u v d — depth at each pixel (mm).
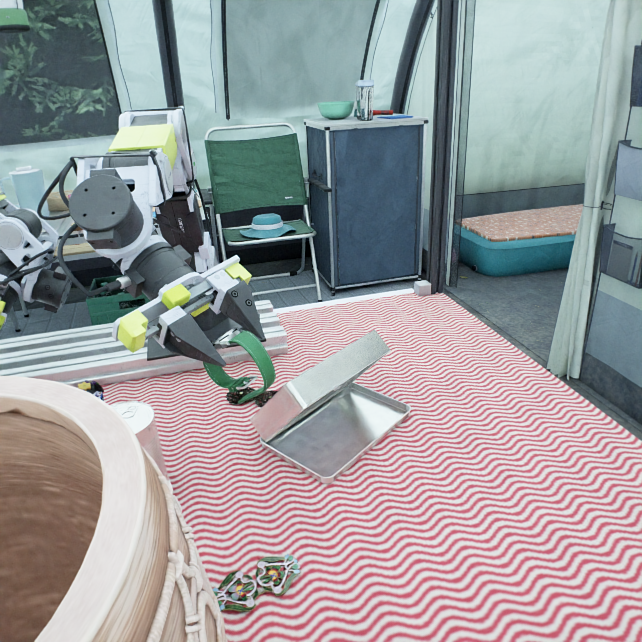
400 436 719
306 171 3471
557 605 477
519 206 3987
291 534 572
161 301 506
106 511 226
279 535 571
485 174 3769
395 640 456
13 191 3033
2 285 764
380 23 2875
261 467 674
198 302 534
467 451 683
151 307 499
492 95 3360
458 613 476
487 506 594
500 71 3229
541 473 638
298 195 2983
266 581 511
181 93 2860
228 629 473
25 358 894
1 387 326
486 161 3709
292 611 487
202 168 3293
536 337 2505
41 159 2970
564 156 3858
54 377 848
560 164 3894
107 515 224
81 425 286
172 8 2460
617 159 1719
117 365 870
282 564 529
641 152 1616
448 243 3063
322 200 3020
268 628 472
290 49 2843
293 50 2853
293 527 580
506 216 3721
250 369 905
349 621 475
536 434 707
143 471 248
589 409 752
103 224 455
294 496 624
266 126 2934
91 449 287
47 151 2951
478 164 3709
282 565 529
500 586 499
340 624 472
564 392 795
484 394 802
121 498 232
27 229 770
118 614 187
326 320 1073
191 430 753
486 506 594
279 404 647
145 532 220
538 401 778
